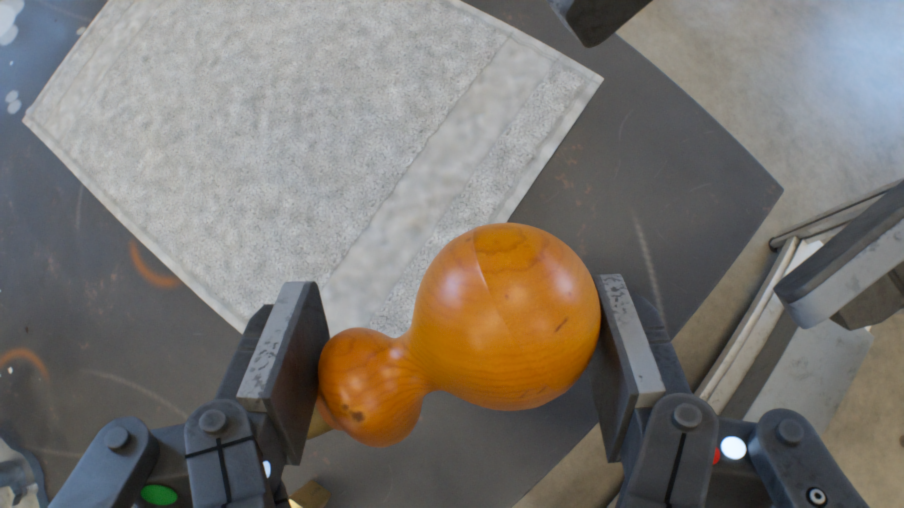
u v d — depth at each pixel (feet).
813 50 3.947
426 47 1.040
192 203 1.014
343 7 1.075
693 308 0.918
